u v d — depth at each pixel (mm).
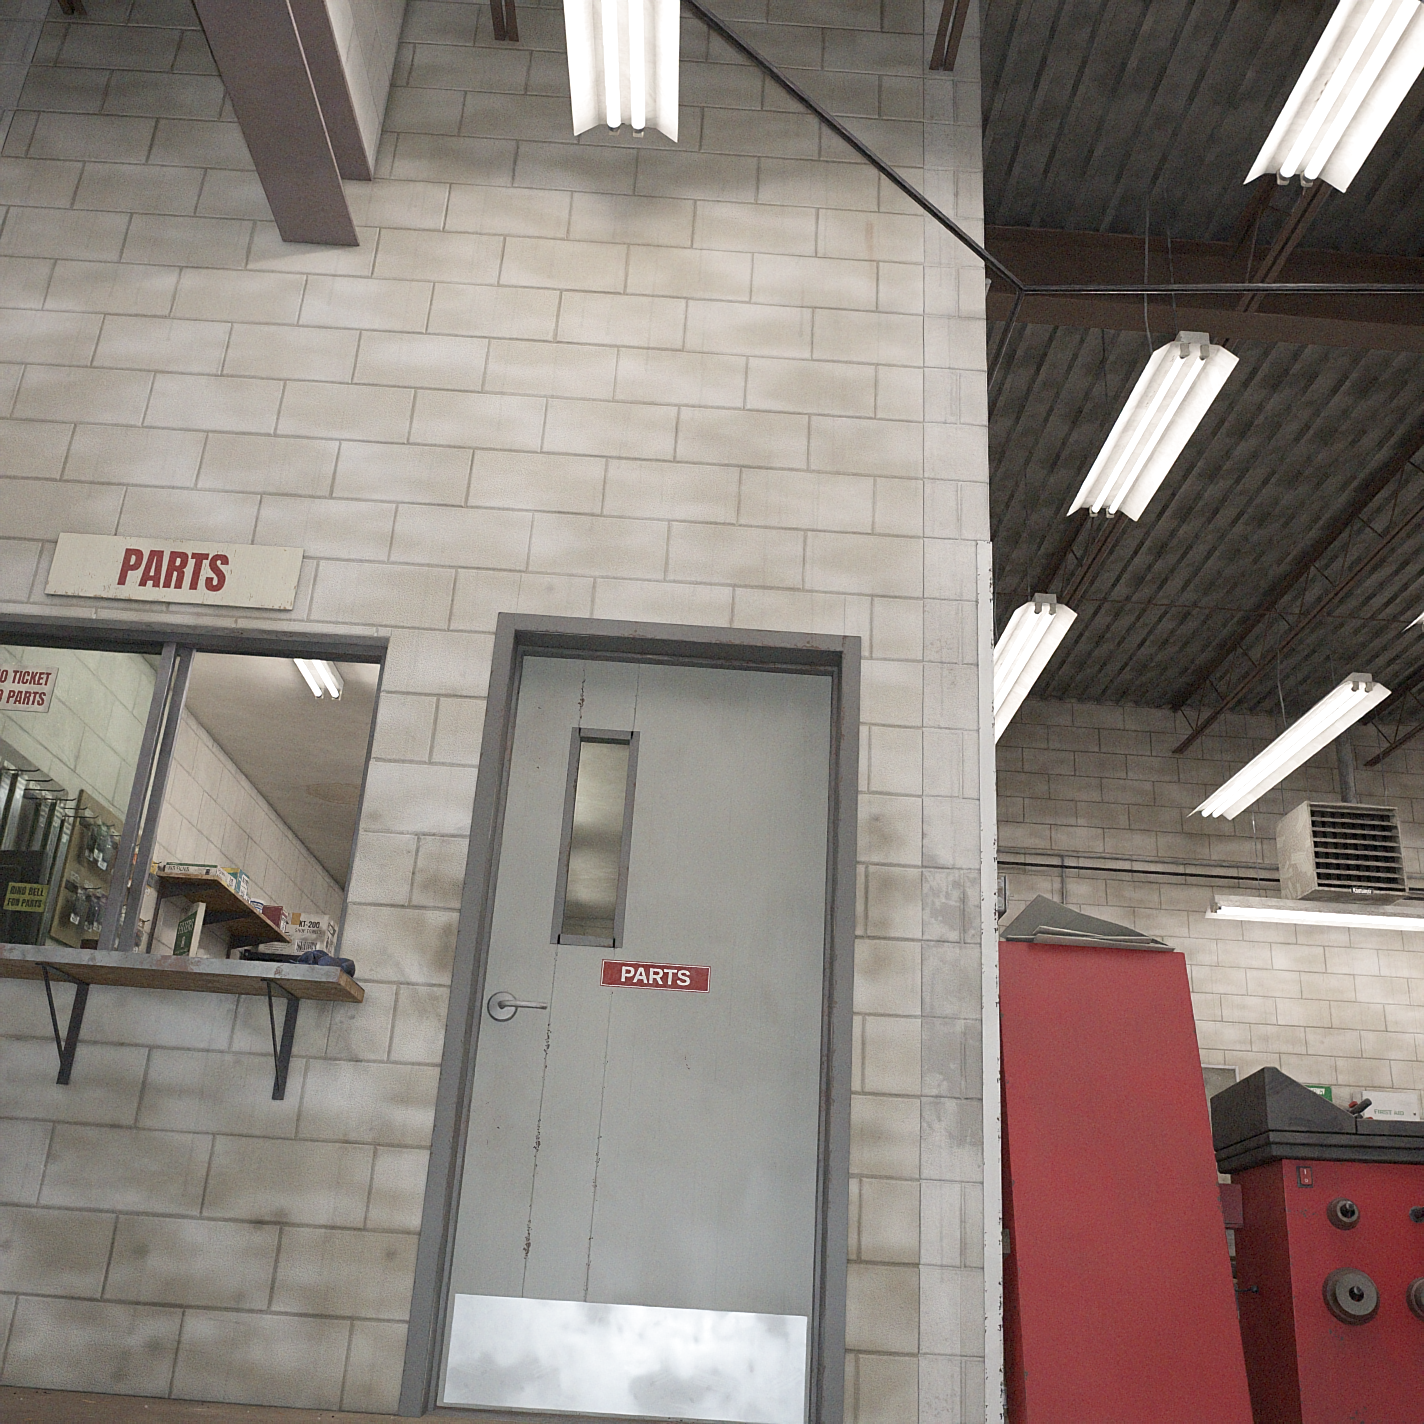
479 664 3950
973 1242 3426
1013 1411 3322
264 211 4512
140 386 4255
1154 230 6072
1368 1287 3449
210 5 3611
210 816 7040
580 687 4099
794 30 4871
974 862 3782
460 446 4211
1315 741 8679
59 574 3999
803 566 4099
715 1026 3752
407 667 3940
